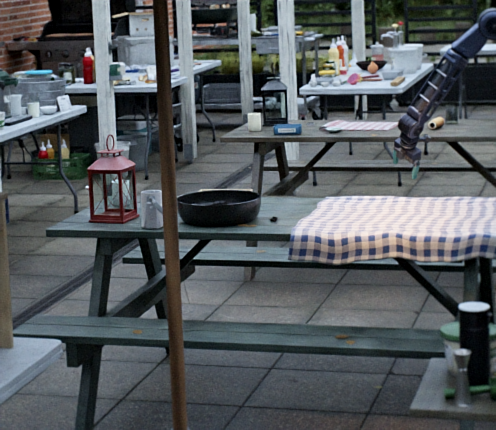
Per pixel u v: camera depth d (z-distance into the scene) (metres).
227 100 13.768
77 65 13.836
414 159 5.531
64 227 5.421
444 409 3.155
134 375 5.977
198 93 13.925
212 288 7.436
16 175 11.544
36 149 11.786
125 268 7.992
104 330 5.044
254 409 5.469
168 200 3.942
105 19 9.698
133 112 14.282
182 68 11.623
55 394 5.770
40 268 8.093
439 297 5.303
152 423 5.363
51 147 11.415
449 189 9.995
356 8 12.486
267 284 7.463
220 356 6.196
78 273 7.922
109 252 5.355
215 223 5.284
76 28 14.407
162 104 3.910
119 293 7.416
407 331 4.851
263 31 14.044
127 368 6.082
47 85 9.452
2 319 3.801
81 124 11.920
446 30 15.160
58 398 5.715
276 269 7.794
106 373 6.024
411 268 5.321
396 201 5.620
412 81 10.451
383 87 9.995
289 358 6.118
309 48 13.886
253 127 7.932
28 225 9.391
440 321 6.591
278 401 5.551
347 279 7.491
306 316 6.788
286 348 4.760
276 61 15.112
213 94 13.798
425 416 3.162
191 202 5.544
